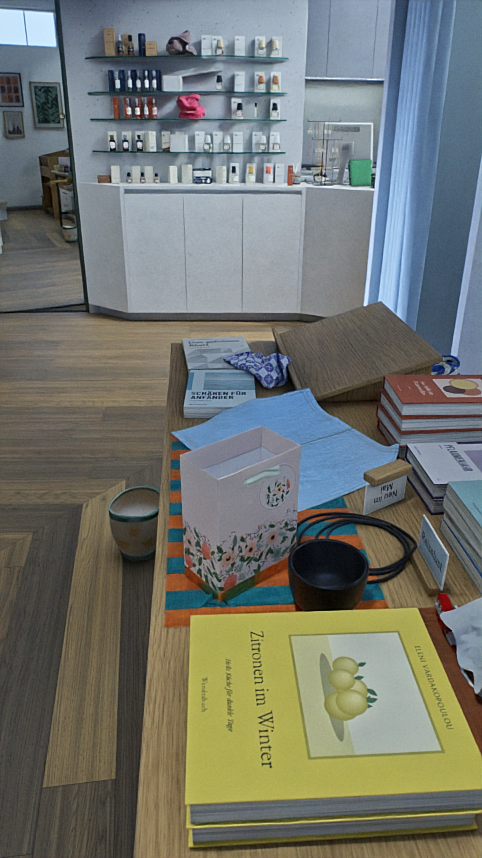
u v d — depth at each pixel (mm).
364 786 495
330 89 5761
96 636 1753
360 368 1360
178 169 4373
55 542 2149
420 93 2268
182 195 4198
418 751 523
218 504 714
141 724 1494
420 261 2568
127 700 1557
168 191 4229
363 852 512
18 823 1274
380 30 5176
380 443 1186
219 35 4022
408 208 2428
